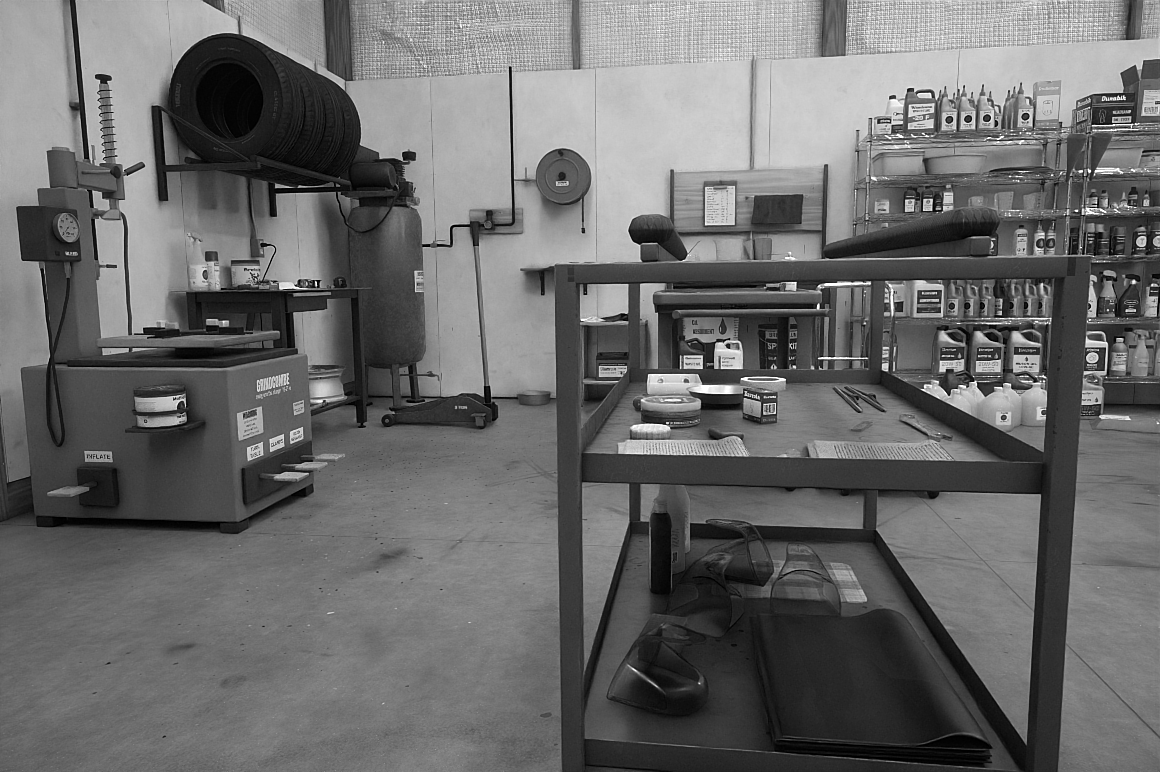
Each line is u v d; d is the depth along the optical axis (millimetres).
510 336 6226
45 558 2745
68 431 3025
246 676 1903
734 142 5807
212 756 1585
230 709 1758
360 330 5048
